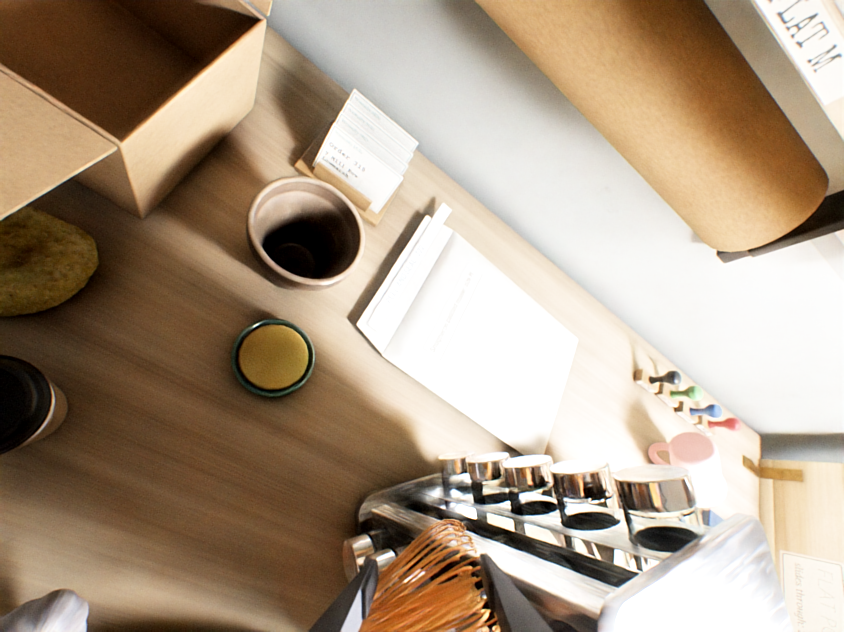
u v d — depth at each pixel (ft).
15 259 1.038
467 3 1.410
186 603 1.133
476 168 2.000
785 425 2.886
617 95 0.986
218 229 1.418
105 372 1.164
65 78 1.273
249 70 1.354
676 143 1.028
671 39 0.894
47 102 0.902
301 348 1.387
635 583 0.593
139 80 1.384
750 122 0.987
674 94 0.951
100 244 1.232
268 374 1.310
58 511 1.047
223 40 1.364
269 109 1.630
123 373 1.185
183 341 1.282
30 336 1.101
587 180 1.821
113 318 1.204
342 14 1.608
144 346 1.227
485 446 1.771
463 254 1.889
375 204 1.704
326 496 1.388
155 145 1.097
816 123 1.321
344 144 1.544
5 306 1.012
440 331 1.710
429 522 1.143
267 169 1.564
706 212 1.162
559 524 0.972
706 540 0.694
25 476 1.032
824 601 2.322
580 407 2.138
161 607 1.104
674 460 2.099
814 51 0.501
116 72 1.353
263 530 1.270
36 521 1.023
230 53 1.169
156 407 1.205
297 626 1.254
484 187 2.084
